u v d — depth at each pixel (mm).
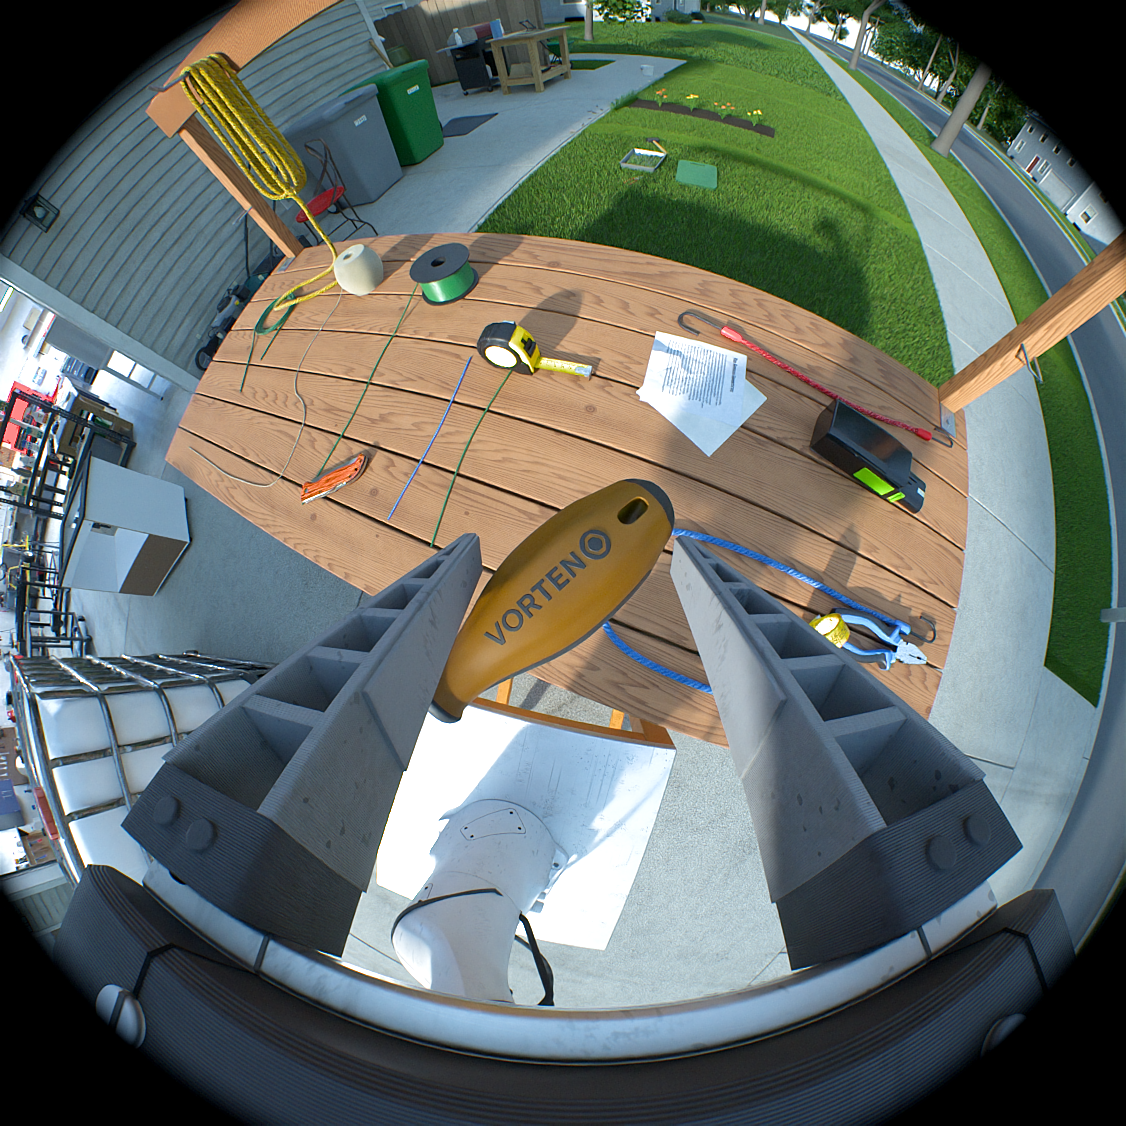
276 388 506
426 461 445
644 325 438
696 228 1445
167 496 1424
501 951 199
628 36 2875
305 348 511
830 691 52
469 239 504
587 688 386
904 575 357
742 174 1510
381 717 50
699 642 84
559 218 1564
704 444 407
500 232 1563
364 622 67
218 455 508
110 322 829
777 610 67
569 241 477
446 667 94
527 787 416
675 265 450
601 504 101
